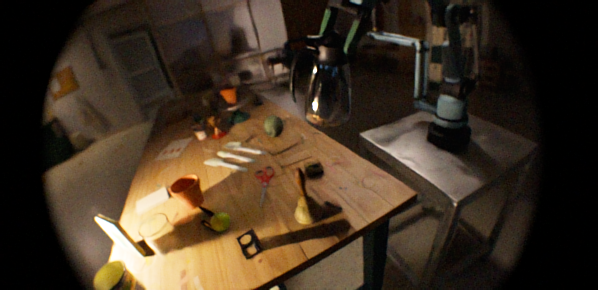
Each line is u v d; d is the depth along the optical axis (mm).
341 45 503
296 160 852
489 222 1208
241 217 663
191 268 538
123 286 411
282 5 4988
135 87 4590
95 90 4106
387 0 490
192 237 629
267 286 483
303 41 5196
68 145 4119
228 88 1347
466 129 765
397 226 1363
